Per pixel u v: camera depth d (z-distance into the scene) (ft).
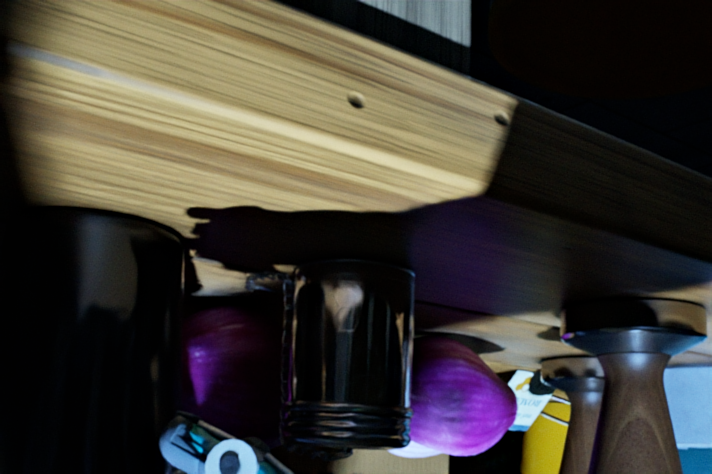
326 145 0.587
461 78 0.674
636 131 7.234
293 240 0.842
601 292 1.014
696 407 1.609
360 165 0.620
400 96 0.630
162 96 0.518
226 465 0.539
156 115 0.545
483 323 1.272
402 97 0.631
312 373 0.872
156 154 0.617
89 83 0.500
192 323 1.124
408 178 0.643
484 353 1.608
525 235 0.782
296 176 0.651
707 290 0.977
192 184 0.682
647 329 1.016
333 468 1.517
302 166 0.628
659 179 0.816
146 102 0.525
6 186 0.711
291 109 0.568
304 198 0.705
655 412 1.037
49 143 0.603
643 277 0.926
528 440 2.695
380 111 0.615
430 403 1.279
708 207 0.862
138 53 0.508
